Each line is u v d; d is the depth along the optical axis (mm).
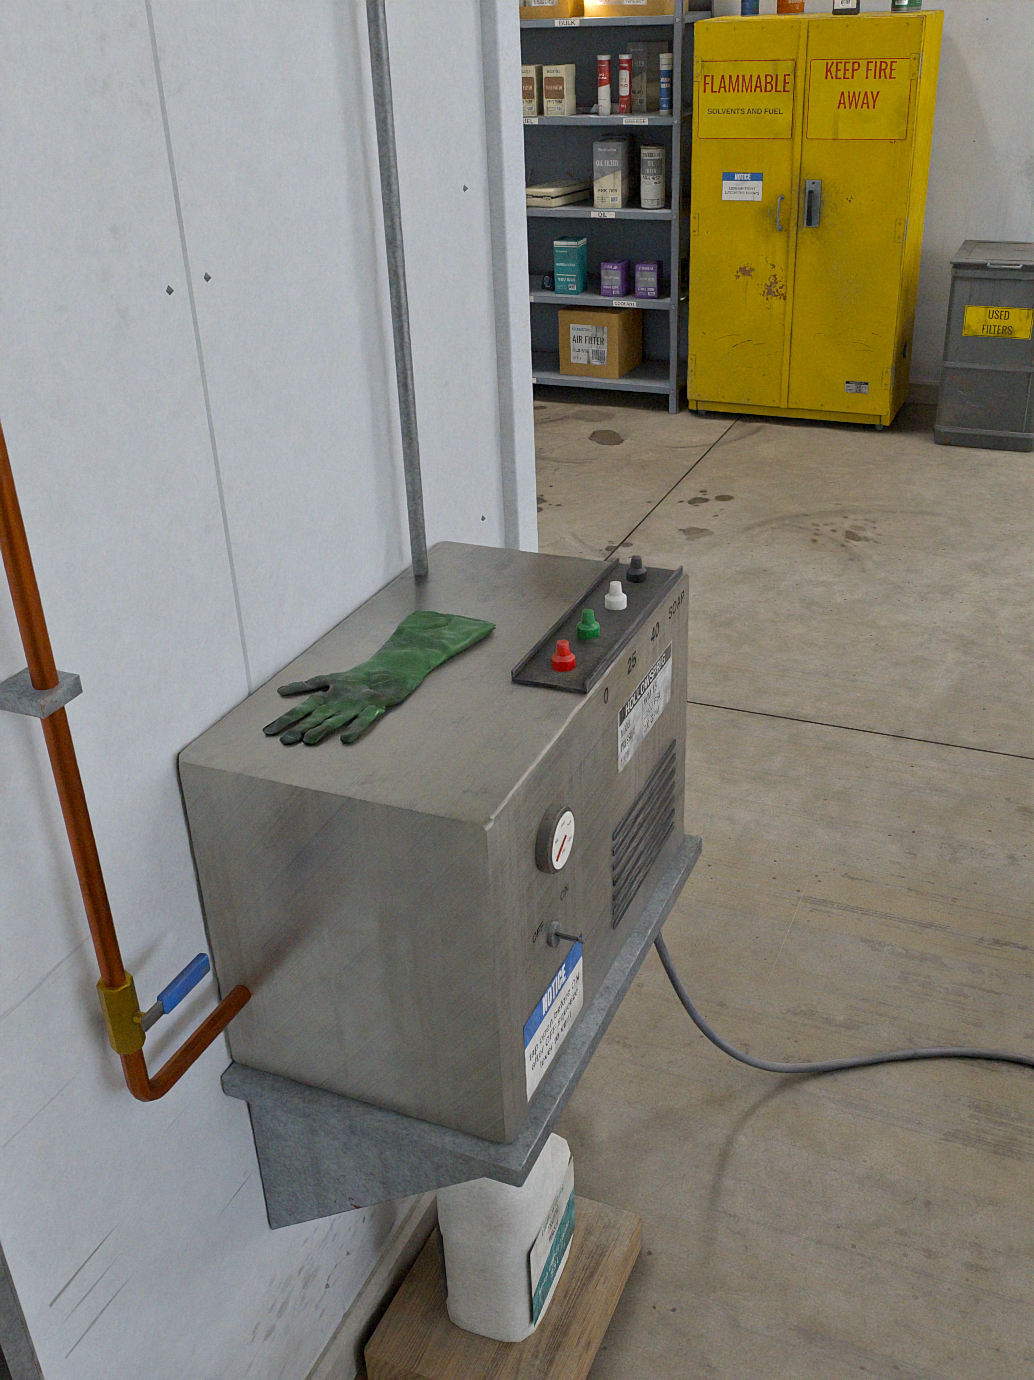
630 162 6116
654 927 1777
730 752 3542
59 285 1133
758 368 5902
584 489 5360
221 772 1360
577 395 6534
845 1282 2115
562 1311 2006
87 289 1164
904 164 5303
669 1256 2171
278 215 1404
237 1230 1656
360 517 1661
